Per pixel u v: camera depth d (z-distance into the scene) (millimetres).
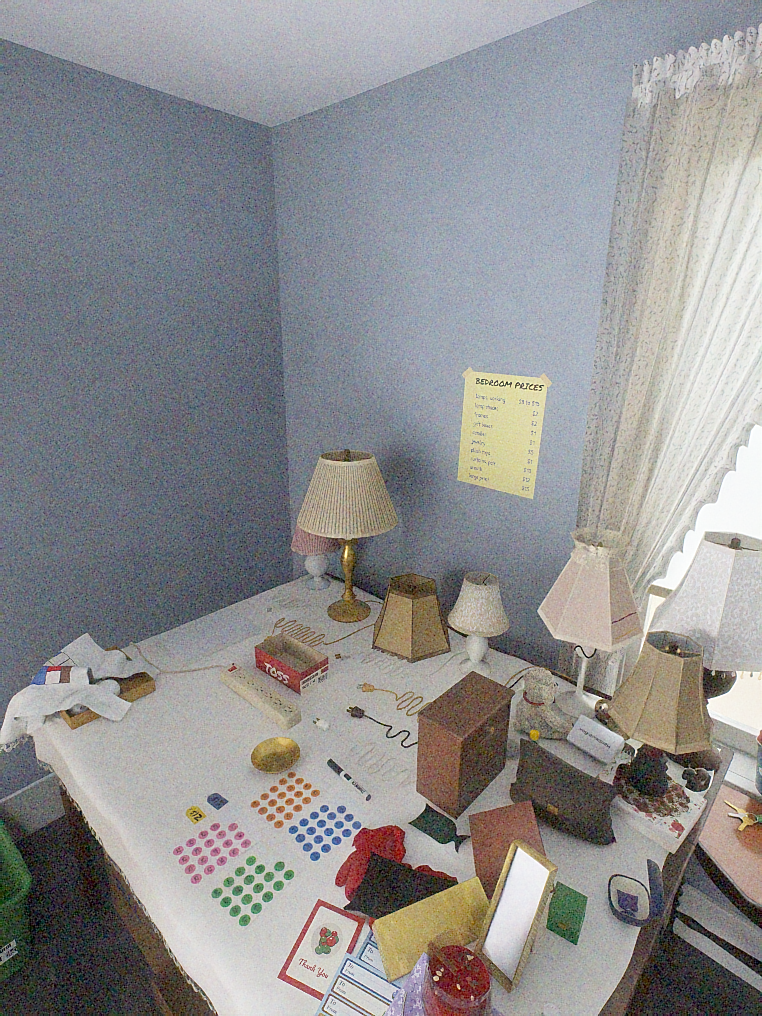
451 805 1106
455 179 1611
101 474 1892
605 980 844
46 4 1312
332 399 2183
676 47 1196
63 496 1819
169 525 2120
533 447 1632
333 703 1448
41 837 1964
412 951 847
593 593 1271
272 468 2422
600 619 1262
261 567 2500
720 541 1190
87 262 1722
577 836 1064
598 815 1036
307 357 2228
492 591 1467
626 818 1104
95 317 1772
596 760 1265
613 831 1089
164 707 1431
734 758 1502
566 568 1351
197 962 909
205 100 1838
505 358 1630
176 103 1813
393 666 1598
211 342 2082
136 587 2077
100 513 1918
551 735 1312
